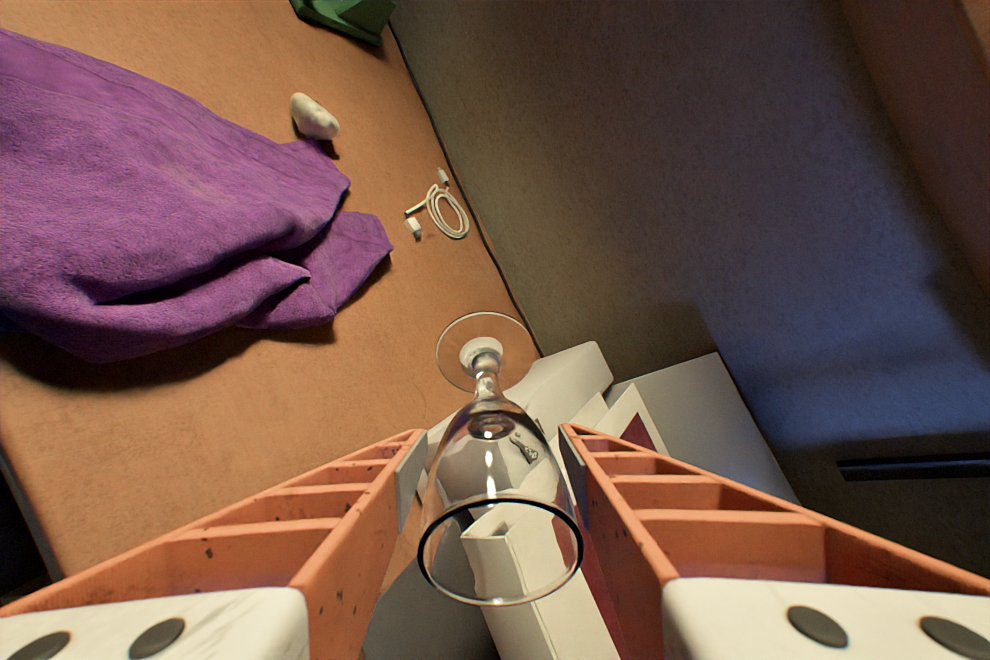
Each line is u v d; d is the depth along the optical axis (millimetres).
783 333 494
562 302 634
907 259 430
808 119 441
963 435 444
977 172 302
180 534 72
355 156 504
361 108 545
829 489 513
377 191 510
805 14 427
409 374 441
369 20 580
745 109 464
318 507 86
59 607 60
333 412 364
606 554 80
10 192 247
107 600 65
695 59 477
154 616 52
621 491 83
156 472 270
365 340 415
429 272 527
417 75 676
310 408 351
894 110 389
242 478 300
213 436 296
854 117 425
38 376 252
